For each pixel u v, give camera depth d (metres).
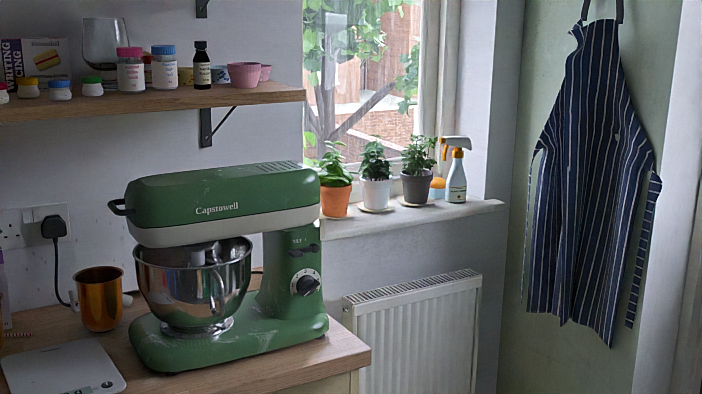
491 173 2.128
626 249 1.810
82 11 1.478
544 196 1.979
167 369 1.295
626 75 1.775
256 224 1.352
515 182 2.161
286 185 1.364
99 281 1.498
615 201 1.848
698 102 1.734
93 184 1.572
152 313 1.352
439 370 2.089
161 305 1.304
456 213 2.033
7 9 1.411
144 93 1.414
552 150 1.938
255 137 1.732
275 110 1.741
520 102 2.100
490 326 2.281
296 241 1.407
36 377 1.261
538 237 2.019
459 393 2.152
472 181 2.173
